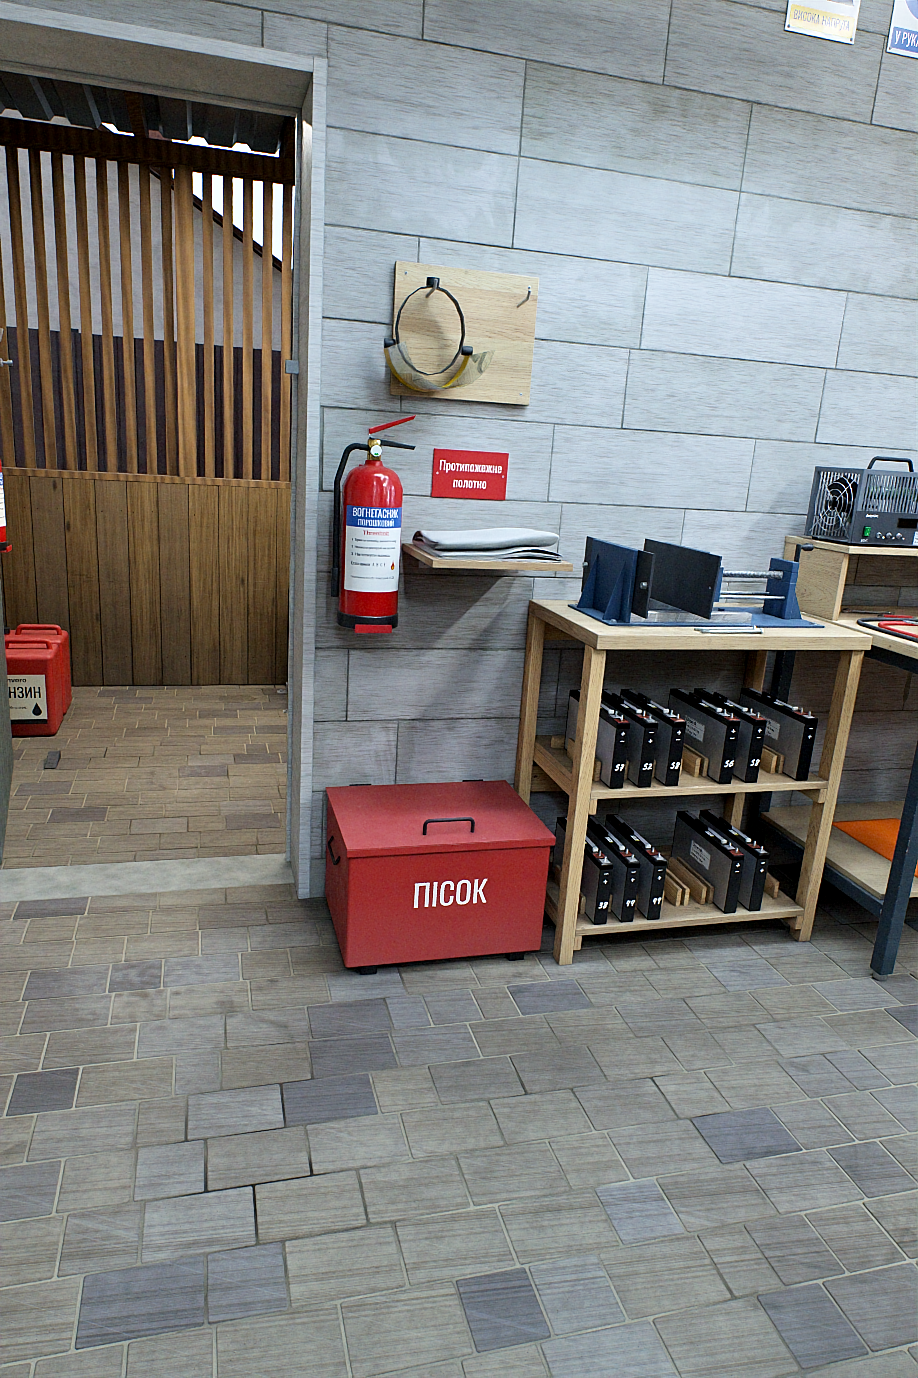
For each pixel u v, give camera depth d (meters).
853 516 2.344
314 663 2.340
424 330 2.168
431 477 2.287
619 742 2.149
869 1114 1.813
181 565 4.388
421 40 2.014
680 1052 1.965
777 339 2.427
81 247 4.001
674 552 2.285
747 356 2.419
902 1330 1.358
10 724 3.272
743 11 2.174
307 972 2.171
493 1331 1.315
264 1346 1.273
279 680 4.672
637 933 2.449
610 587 2.225
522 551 2.106
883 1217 1.562
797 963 2.350
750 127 2.254
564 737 2.455
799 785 2.309
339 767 2.438
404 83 2.027
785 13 2.202
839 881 2.420
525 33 2.063
